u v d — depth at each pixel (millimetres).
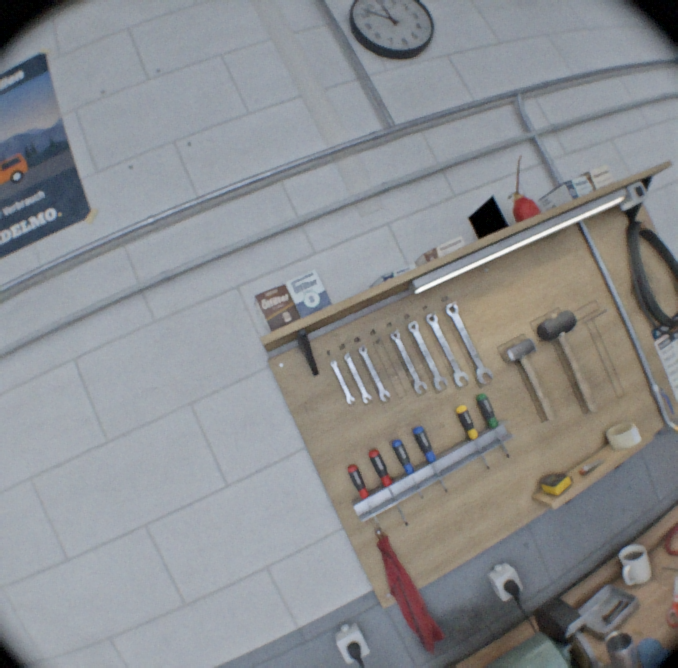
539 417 1180
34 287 1041
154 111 1138
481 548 1114
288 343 1120
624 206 1177
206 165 1142
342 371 1114
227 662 1005
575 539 1175
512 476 1149
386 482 1060
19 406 1003
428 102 1264
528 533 1156
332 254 1165
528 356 1195
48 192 1070
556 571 1156
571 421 1193
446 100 1274
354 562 1081
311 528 1076
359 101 1230
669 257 1265
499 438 1126
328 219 1174
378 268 1179
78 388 1031
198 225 1121
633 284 1278
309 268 1151
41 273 989
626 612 969
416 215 1213
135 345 1064
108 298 1029
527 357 1161
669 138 1411
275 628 1033
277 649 1027
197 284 1104
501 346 1186
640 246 1301
